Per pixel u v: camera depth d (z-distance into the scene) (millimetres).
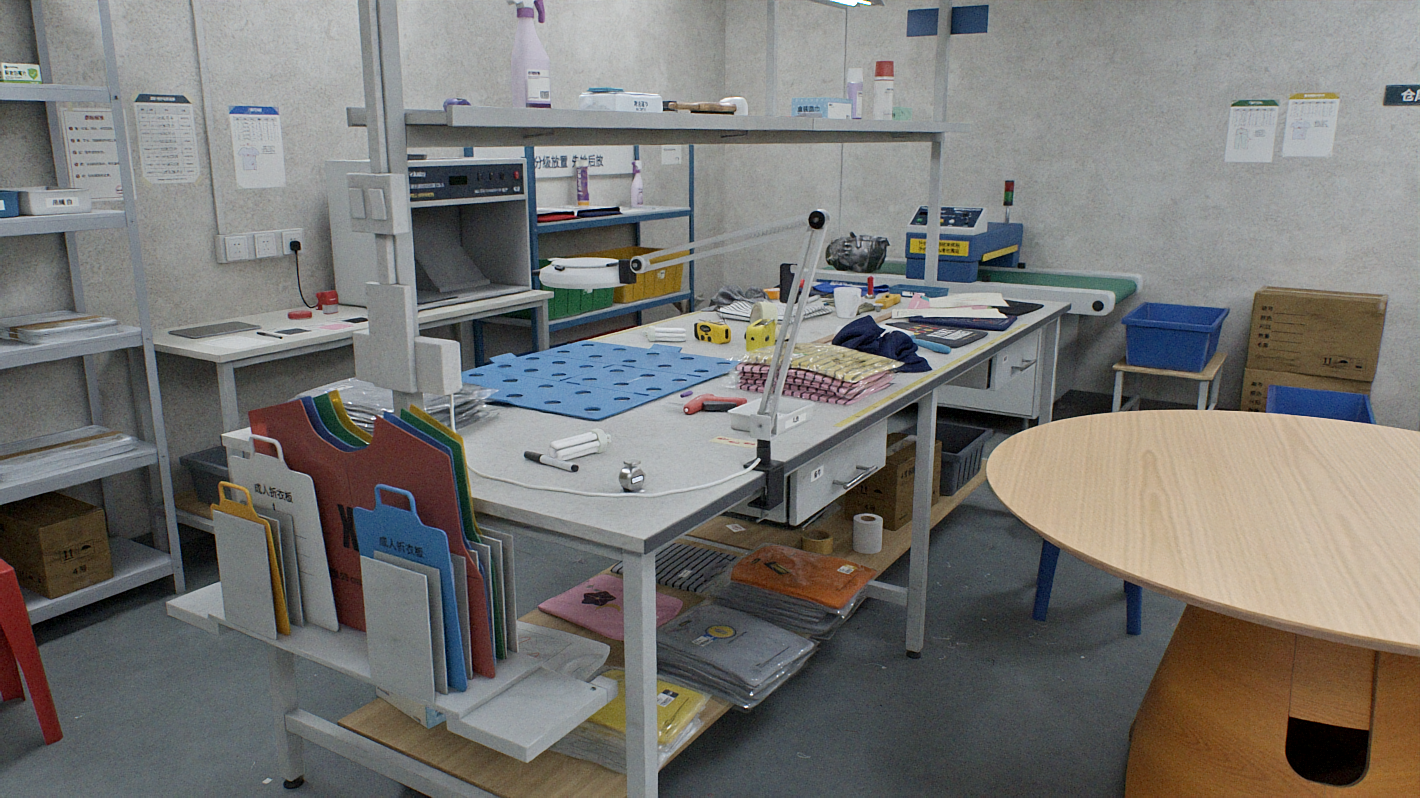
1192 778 2116
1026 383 5063
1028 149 5668
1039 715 2685
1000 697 2771
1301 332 4860
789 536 3353
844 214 6324
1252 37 5005
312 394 2229
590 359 2875
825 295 4076
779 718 2669
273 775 2429
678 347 2988
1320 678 1979
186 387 3748
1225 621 2106
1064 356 5470
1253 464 2308
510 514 1762
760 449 1949
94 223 3014
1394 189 4829
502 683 1712
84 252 3385
